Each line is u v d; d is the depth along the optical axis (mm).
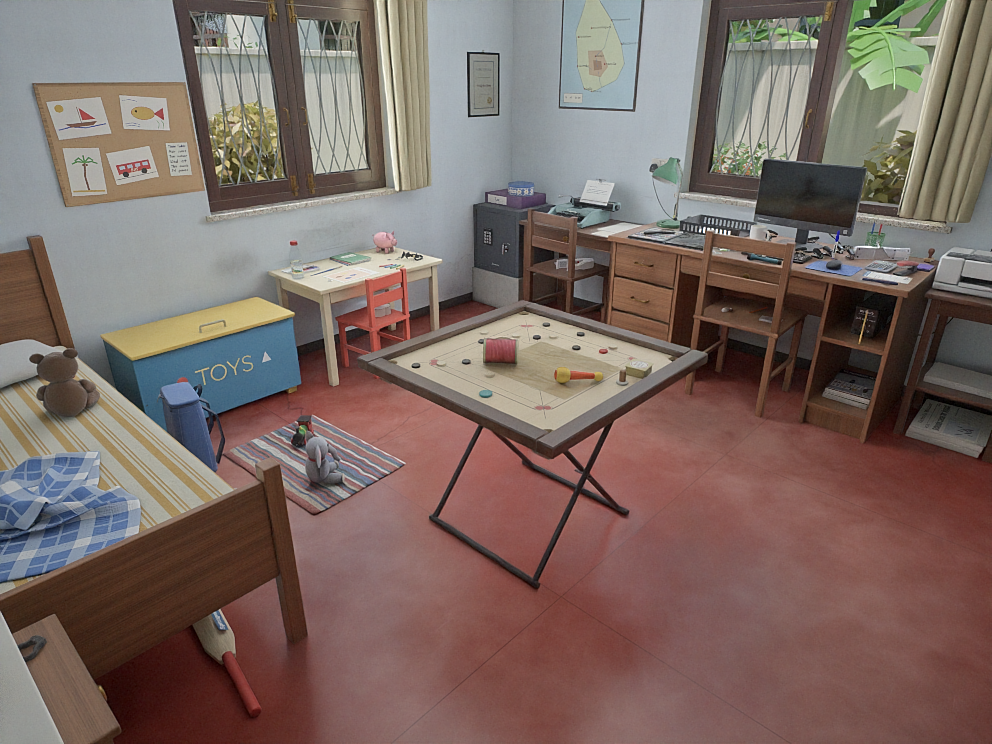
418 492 2651
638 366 2113
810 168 3182
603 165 4283
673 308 3482
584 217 4141
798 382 3605
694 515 2515
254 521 1725
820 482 2720
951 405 3214
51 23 2628
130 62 2866
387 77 3729
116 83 2840
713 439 3040
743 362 3856
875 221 3264
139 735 1675
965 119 2812
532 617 2041
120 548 1477
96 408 2335
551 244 3985
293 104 3562
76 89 2741
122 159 2938
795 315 3282
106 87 2817
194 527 1599
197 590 1657
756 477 2753
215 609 1713
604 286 4220
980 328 3120
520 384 2065
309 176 3748
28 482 1883
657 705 1756
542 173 4648
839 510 2545
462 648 1930
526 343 2381
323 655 1906
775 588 2157
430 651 1920
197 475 1938
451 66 4157
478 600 2107
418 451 2940
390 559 2284
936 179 2949
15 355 2535
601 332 2462
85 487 1834
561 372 2041
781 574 2218
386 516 2507
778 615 2049
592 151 4308
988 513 2528
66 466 1961
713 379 3640
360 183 4019
